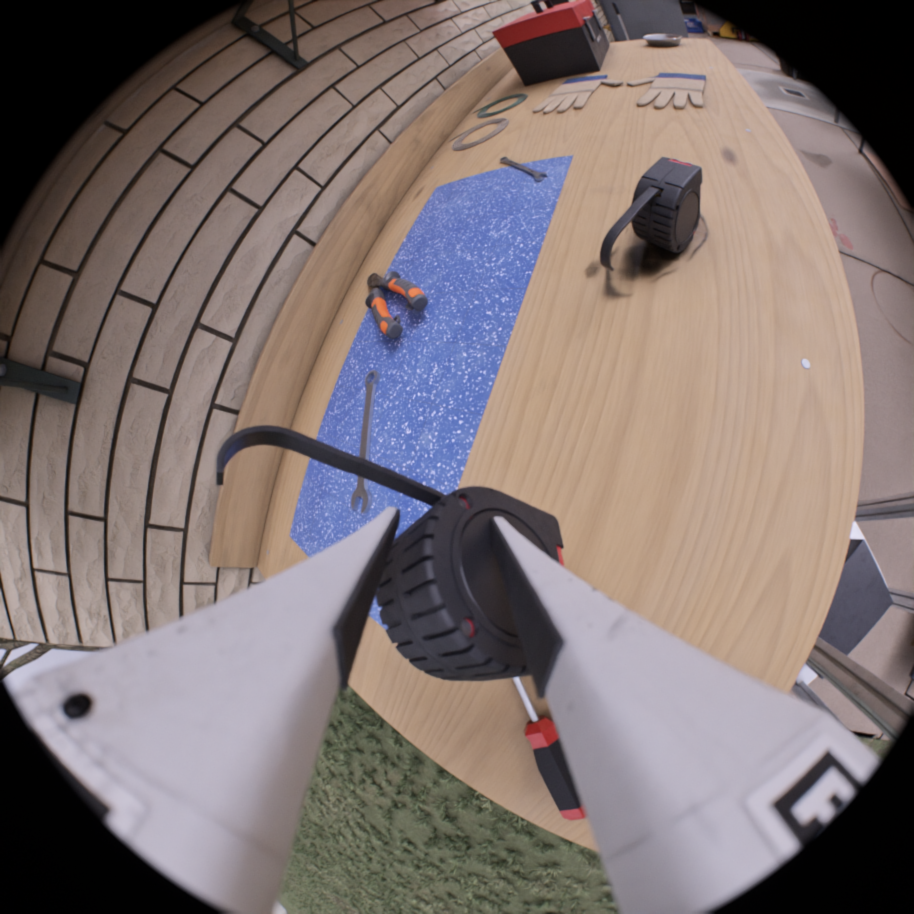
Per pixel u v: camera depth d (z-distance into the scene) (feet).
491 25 1.088
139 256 0.631
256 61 0.430
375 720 4.219
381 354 1.183
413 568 0.281
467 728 0.696
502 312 0.910
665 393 0.624
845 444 0.354
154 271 0.719
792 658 0.338
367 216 1.397
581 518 0.682
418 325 1.103
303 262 1.291
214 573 1.314
